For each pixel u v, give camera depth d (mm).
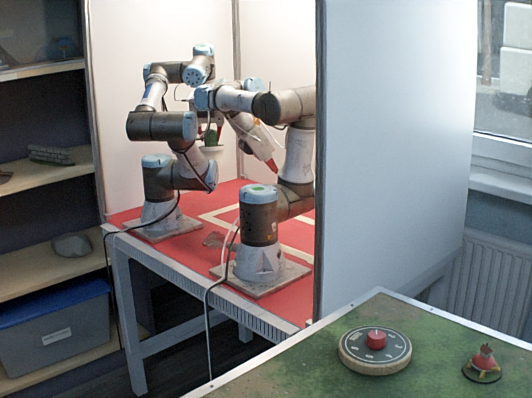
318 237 979
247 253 1233
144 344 1882
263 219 1204
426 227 1233
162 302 2594
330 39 852
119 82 1617
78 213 2166
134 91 1662
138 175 1748
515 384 602
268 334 1115
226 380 654
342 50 879
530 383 598
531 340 1463
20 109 1885
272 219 1216
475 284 1530
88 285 1981
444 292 1446
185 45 1750
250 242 1226
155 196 1520
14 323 1714
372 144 999
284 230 1557
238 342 2271
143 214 1550
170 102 1766
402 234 1158
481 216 1522
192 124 1285
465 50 1191
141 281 2059
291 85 1750
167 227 1538
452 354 683
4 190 1582
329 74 870
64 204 2111
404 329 751
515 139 1445
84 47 1503
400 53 1000
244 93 1202
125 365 2108
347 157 954
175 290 2641
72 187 2120
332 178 937
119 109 1641
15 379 1778
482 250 1490
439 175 1221
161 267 1389
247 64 1882
